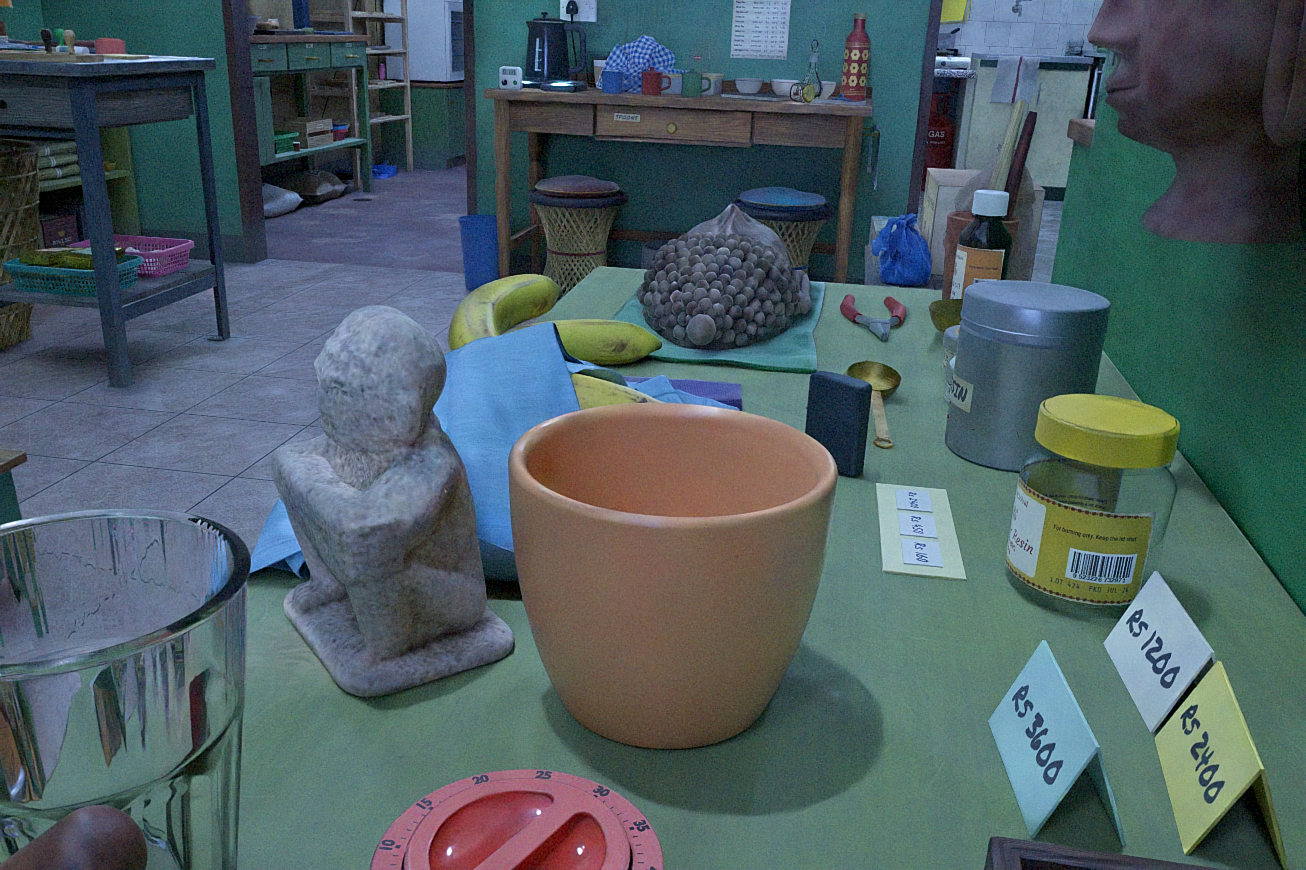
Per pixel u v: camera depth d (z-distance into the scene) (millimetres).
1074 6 7002
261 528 2179
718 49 3880
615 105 3562
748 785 388
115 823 151
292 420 2763
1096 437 482
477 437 548
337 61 5800
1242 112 550
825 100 3542
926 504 619
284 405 2867
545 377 576
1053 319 639
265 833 357
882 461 686
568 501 363
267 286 4110
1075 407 512
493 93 3594
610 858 285
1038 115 6799
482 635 460
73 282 2928
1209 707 393
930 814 376
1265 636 498
